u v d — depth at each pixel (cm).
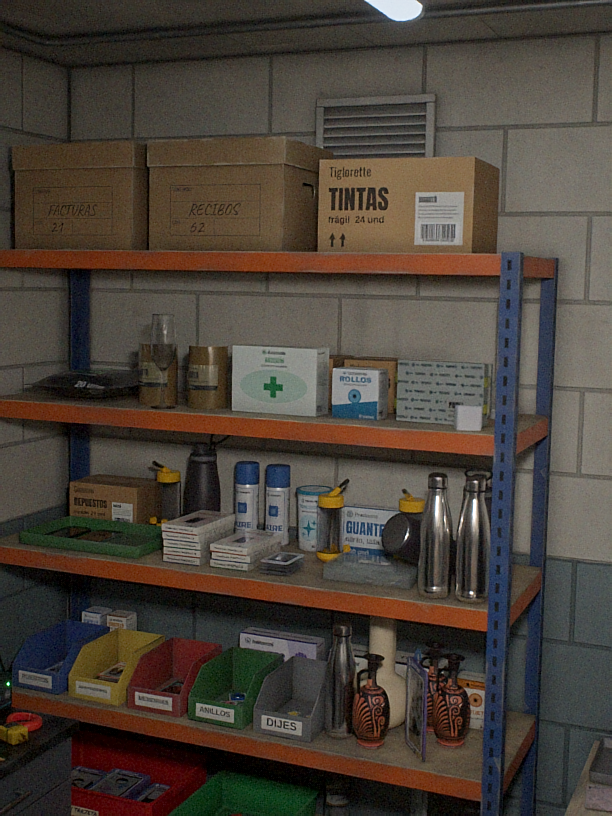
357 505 269.8
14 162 267.2
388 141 267.1
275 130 280.3
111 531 283.7
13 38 267.7
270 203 242.8
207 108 287.1
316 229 260.8
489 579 224.6
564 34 251.5
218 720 255.0
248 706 255.2
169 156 250.4
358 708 243.0
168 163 250.7
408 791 280.6
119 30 256.7
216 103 286.0
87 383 265.4
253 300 286.3
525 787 268.0
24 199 267.4
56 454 306.8
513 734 253.6
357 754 241.1
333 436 235.5
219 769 301.4
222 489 294.2
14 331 286.9
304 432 238.0
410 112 264.5
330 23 236.8
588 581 259.0
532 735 259.7
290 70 277.4
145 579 256.3
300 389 247.4
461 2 225.0
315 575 250.3
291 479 286.2
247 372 252.7
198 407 256.6
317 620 286.5
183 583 252.5
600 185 251.0
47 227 265.4
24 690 274.3
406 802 281.0
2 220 280.0
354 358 262.4
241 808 289.5
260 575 249.4
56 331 303.7
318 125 273.1
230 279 288.4
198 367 255.8
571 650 261.9
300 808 271.0
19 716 260.2
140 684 269.0
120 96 296.6
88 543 266.2
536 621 263.8
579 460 258.0
